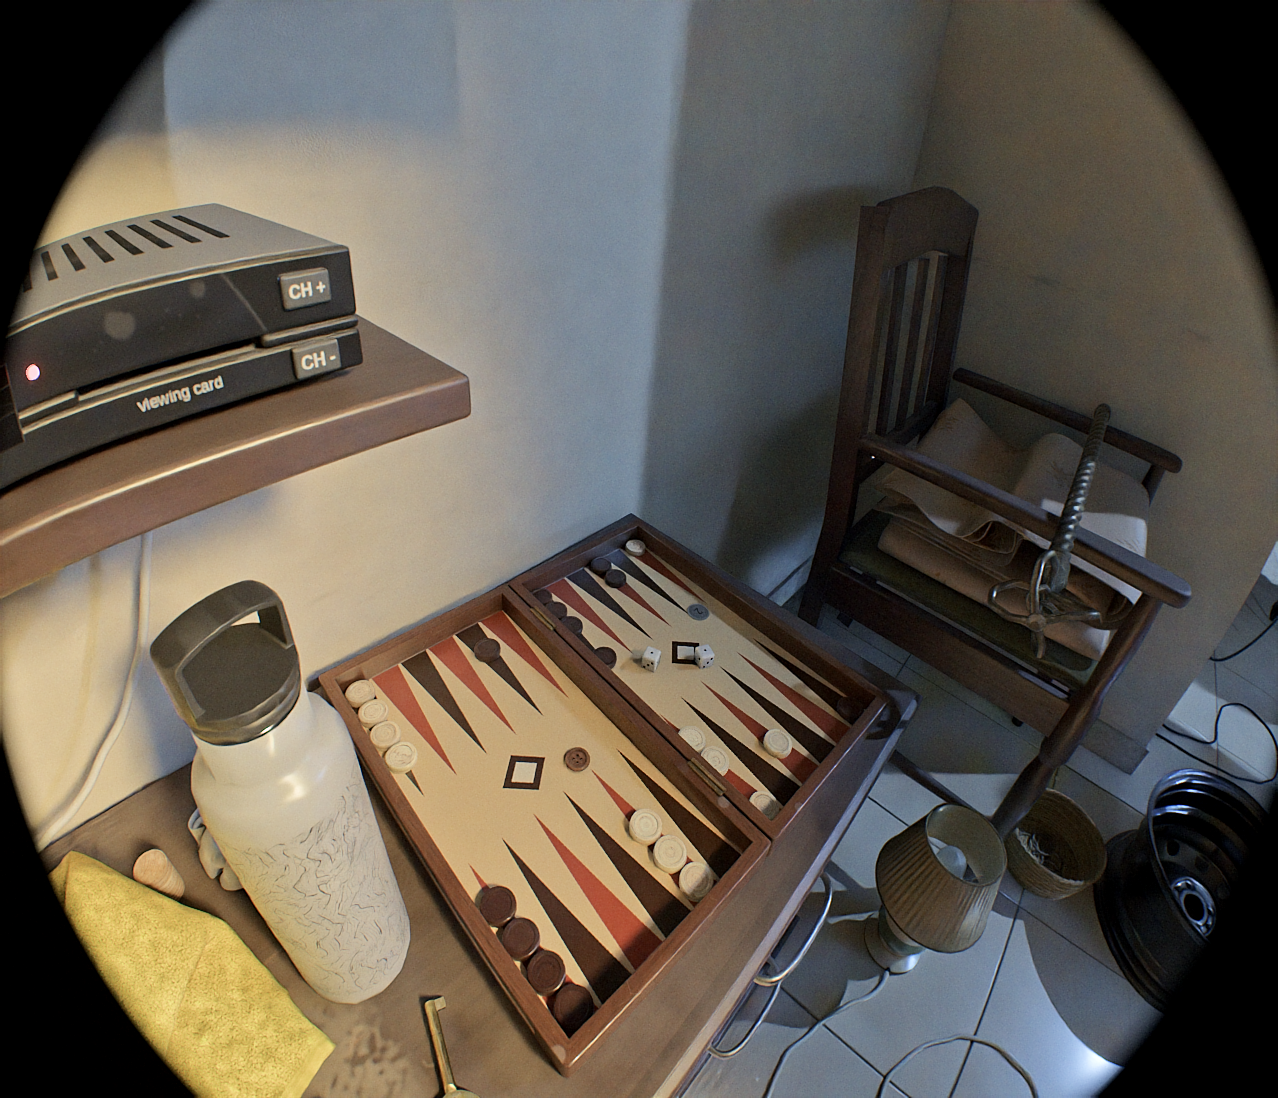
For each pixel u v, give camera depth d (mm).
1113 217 931
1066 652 793
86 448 159
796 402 1131
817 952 900
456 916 376
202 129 305
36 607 327
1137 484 949
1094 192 937
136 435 181
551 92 477
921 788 1162
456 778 462
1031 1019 820
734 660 596
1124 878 955
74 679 363
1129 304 962
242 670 223
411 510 548
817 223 915
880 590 906
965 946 755
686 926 373
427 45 385
